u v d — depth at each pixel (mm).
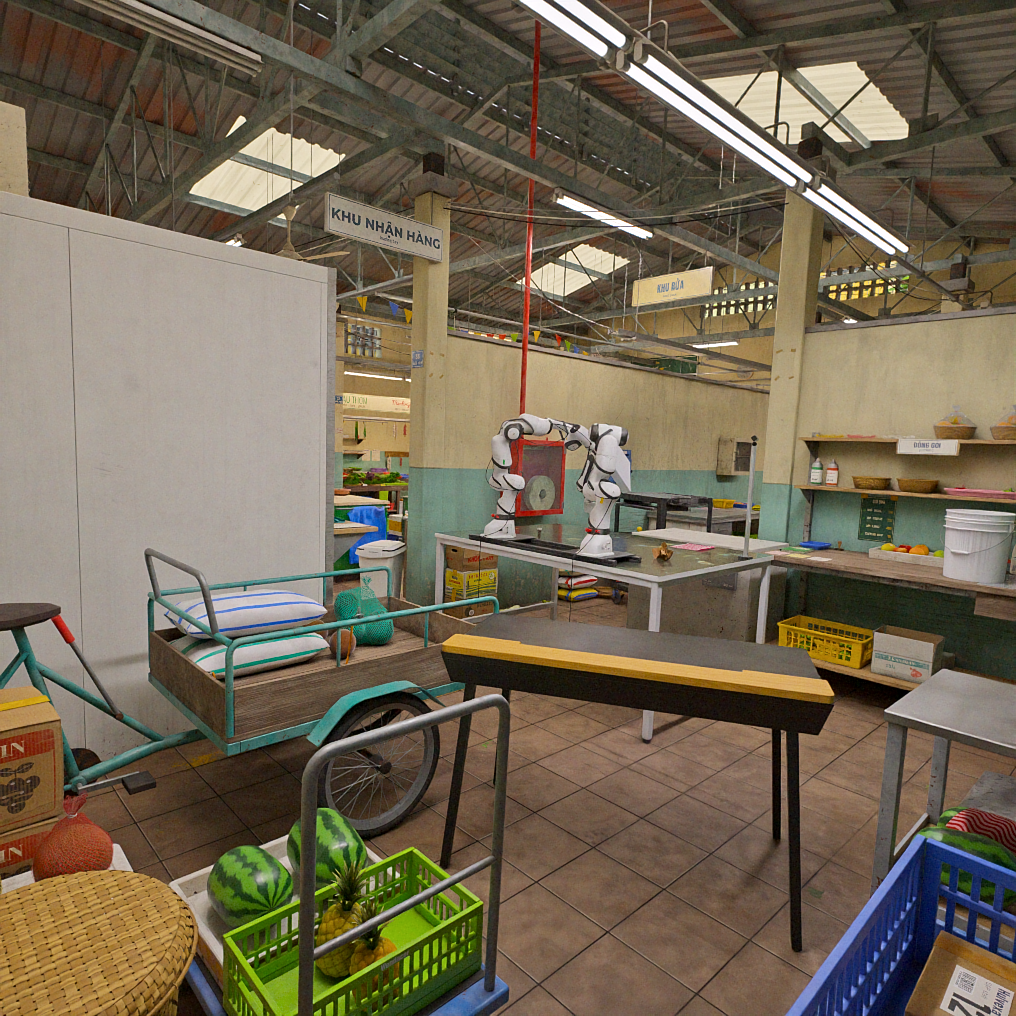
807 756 3228
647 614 4878
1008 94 5709
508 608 5946
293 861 1784
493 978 1523
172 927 1176
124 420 2784
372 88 3888
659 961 1892
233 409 3086
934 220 9934
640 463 7154
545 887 2190
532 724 3481
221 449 3069
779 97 5299
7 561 2563
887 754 1835
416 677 2569
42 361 2571
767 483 4795
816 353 4545
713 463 8199
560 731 3403
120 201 9003
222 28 3304
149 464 2868
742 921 2067
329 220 4339
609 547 3580
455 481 5426
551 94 8604
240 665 2557
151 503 2890
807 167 2690
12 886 1499
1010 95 5762
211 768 2887
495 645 2222
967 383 3927
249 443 3154
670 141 8584
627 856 2375
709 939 1983
